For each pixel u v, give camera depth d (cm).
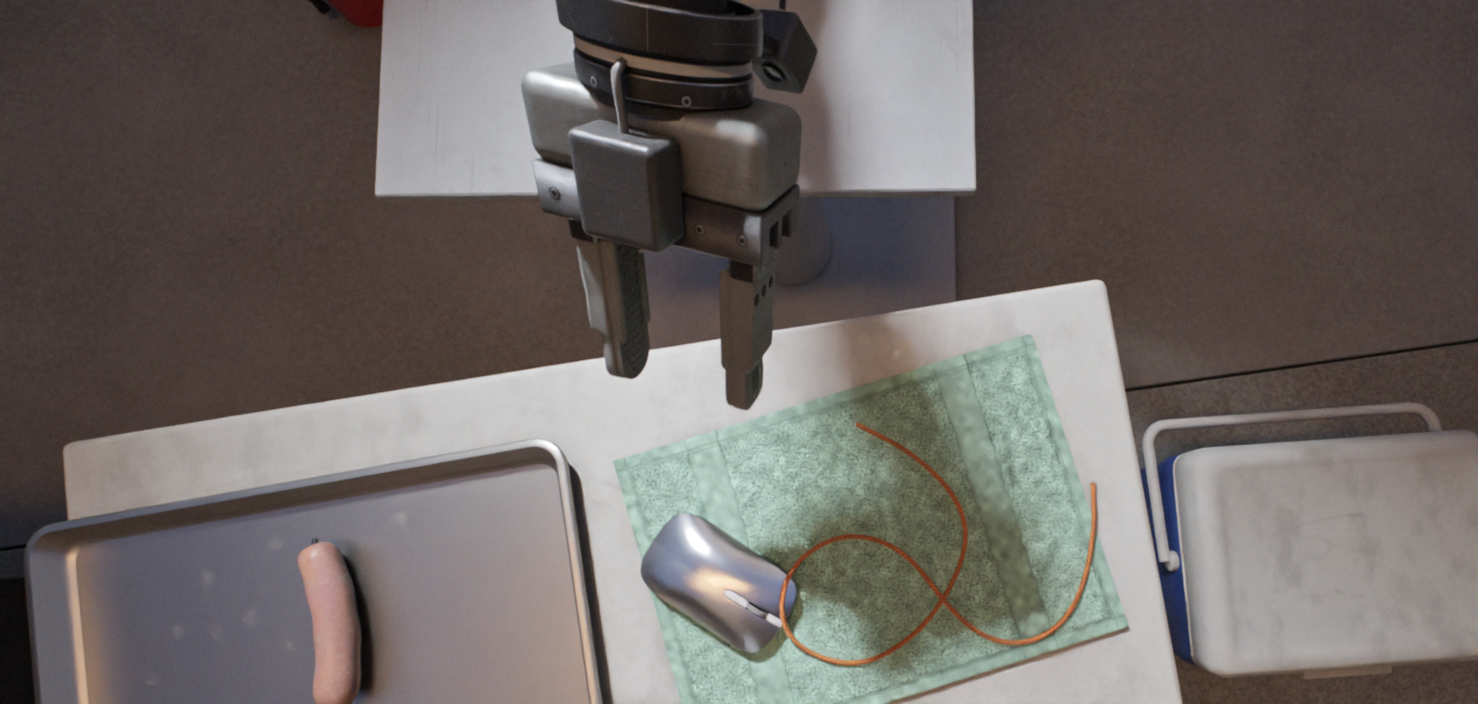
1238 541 79.0
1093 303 45.8
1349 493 79.4
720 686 43.6
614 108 21.8
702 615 42.1
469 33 52.1
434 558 44.5
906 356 45.6
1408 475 79.5
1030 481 44.5
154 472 45.1
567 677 44.0
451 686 43.9
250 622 44.2
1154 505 87.2
